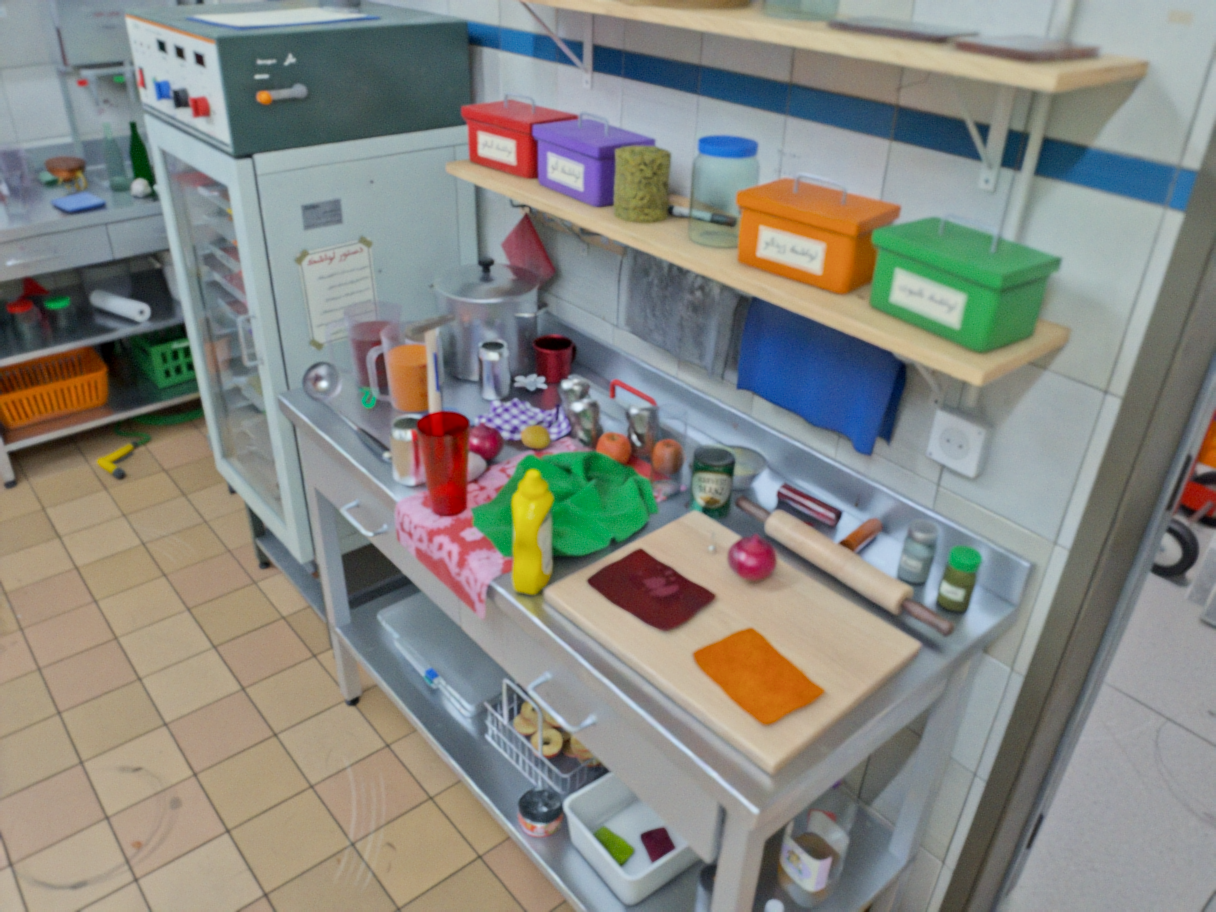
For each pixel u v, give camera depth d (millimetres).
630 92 1745
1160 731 2393
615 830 1772
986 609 1424
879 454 1568
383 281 2119
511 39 1964
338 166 1936
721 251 1462
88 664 2468
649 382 1945
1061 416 1300
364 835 2056
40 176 3269
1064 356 1269
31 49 3173
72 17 2975
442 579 1552
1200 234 1086
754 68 1512
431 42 1955
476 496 1641
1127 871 2033
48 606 2659
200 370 2456
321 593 2428
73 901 1885
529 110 1819
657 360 1933
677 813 1256
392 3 2270
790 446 1694
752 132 1558
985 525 1452
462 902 1927
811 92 1444
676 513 1619
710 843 1216
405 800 2141
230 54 1707
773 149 1536
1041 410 1320
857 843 1768
